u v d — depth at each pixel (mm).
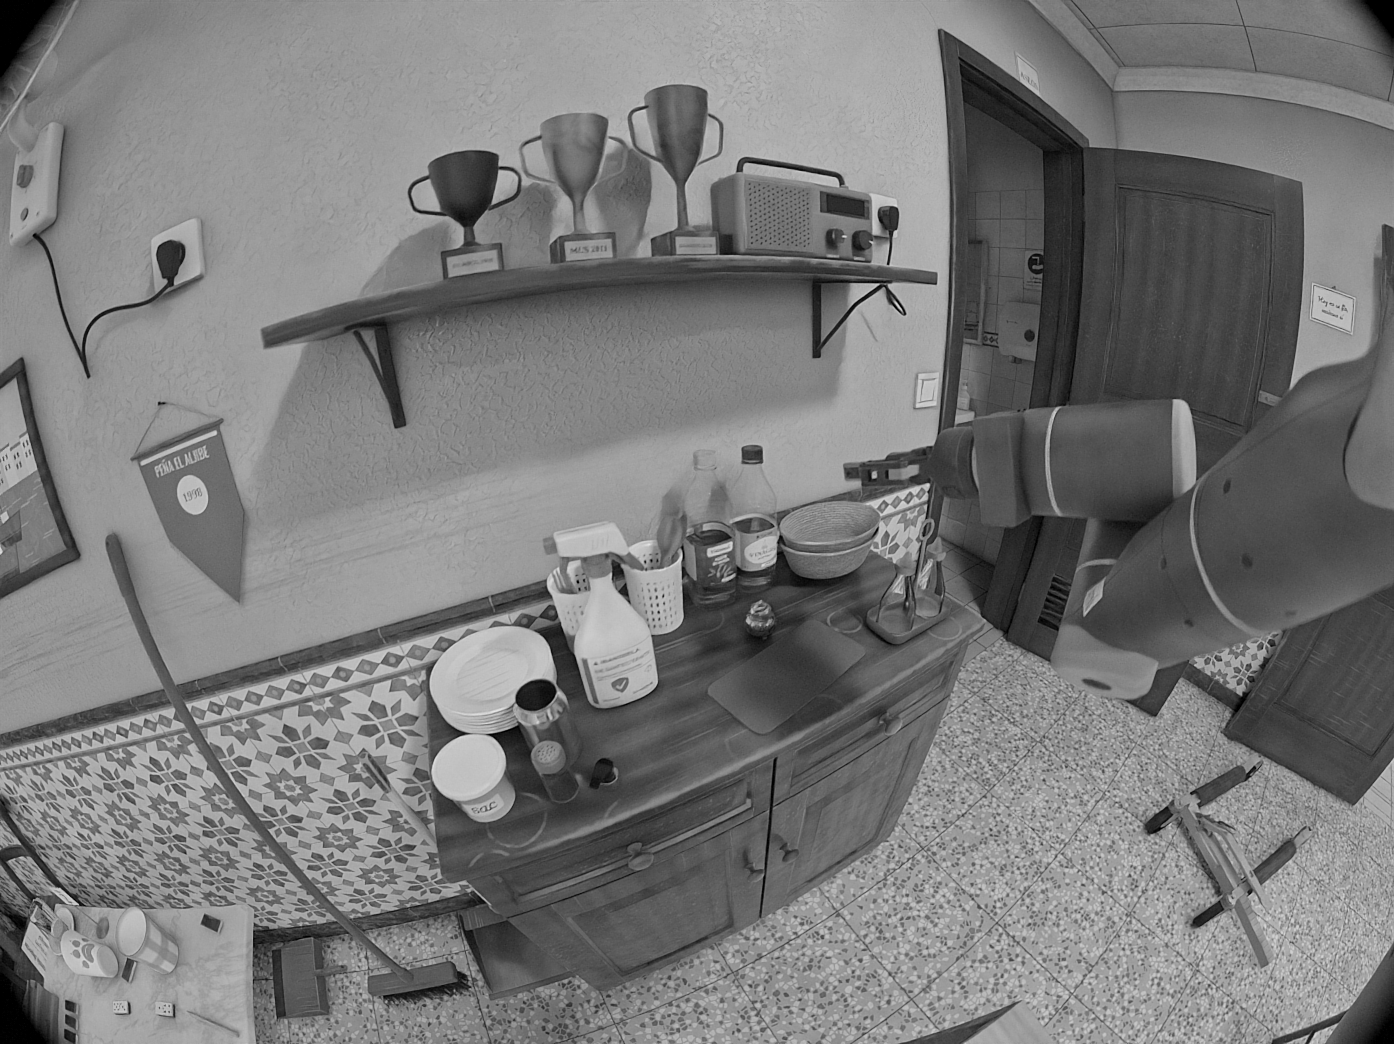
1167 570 201
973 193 1880
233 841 601
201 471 433
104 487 336
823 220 603
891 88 685
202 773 535
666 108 455
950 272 938
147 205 246
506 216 533
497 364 613
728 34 527
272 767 622
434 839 770
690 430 802
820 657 707
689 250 546
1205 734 1191
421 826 740
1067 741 1382
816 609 819
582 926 606
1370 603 570
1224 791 879
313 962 692
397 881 868
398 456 591
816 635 754
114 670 393
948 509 2705
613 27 458
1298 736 829
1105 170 967
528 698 548
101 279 239
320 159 373
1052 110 885
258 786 612
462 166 381
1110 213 1027
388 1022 638
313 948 731
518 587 759
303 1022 533
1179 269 919
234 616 521
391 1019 649
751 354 798
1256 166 648
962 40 687
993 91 816
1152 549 220
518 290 423
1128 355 1178
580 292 627
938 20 641
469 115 444
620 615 590
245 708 566
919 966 835
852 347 895
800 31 564
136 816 439
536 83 461
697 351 750
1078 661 306
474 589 723
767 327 791
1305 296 692
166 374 360
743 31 532
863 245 632
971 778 1342
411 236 484
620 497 789
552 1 401
